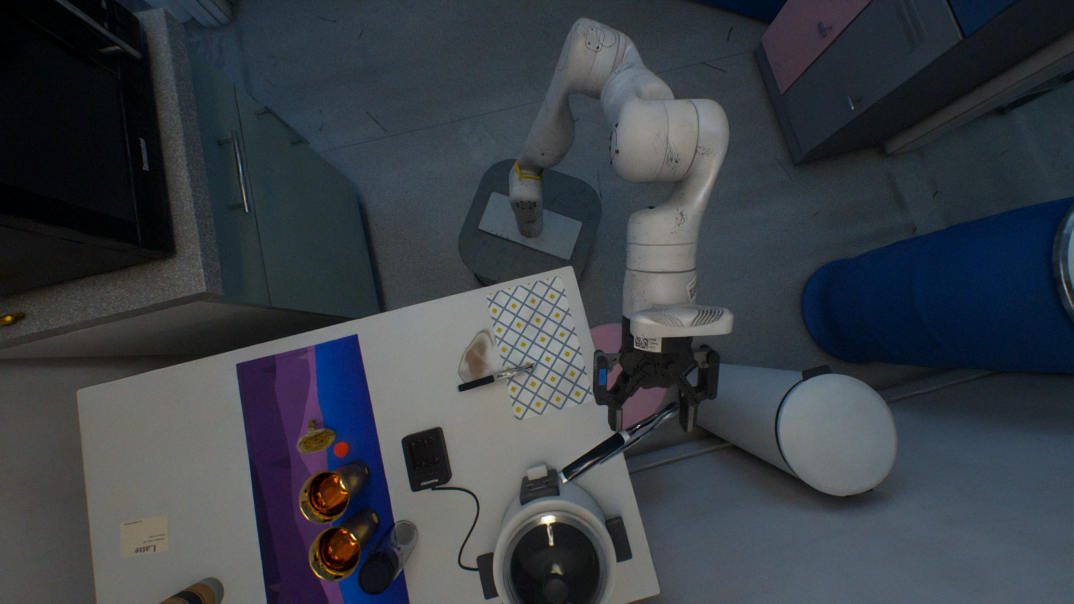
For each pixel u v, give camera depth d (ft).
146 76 2.095
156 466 2.291
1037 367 2.876
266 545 2.234
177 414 2.330
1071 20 3.143
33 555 2.200
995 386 4.055
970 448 3.000
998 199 5.081
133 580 2.209
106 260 1.861
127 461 2.294
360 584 1.806
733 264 4.951
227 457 2.299
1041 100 5.268
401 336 2.397
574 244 3.932
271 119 3.177
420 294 4.883
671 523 3.029
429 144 5.147
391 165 5.106
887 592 1.906
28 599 2.140
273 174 3.008
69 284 2.000
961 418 3.535
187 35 5.340
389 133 5.165
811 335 4.809
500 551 1.847
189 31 5.348
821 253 4.975
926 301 3.279
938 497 2.519
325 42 5.336
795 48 4.561
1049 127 5.217
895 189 5.093
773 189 5.086
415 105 5.219
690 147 0.949
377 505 2.265
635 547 2.243
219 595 2.167
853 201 5.069
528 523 1.826
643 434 1.335
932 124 4.524
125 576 2.212
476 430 2.325
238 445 2.308
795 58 4.597
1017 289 2.676
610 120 1.229
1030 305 2.626
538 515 1.839
